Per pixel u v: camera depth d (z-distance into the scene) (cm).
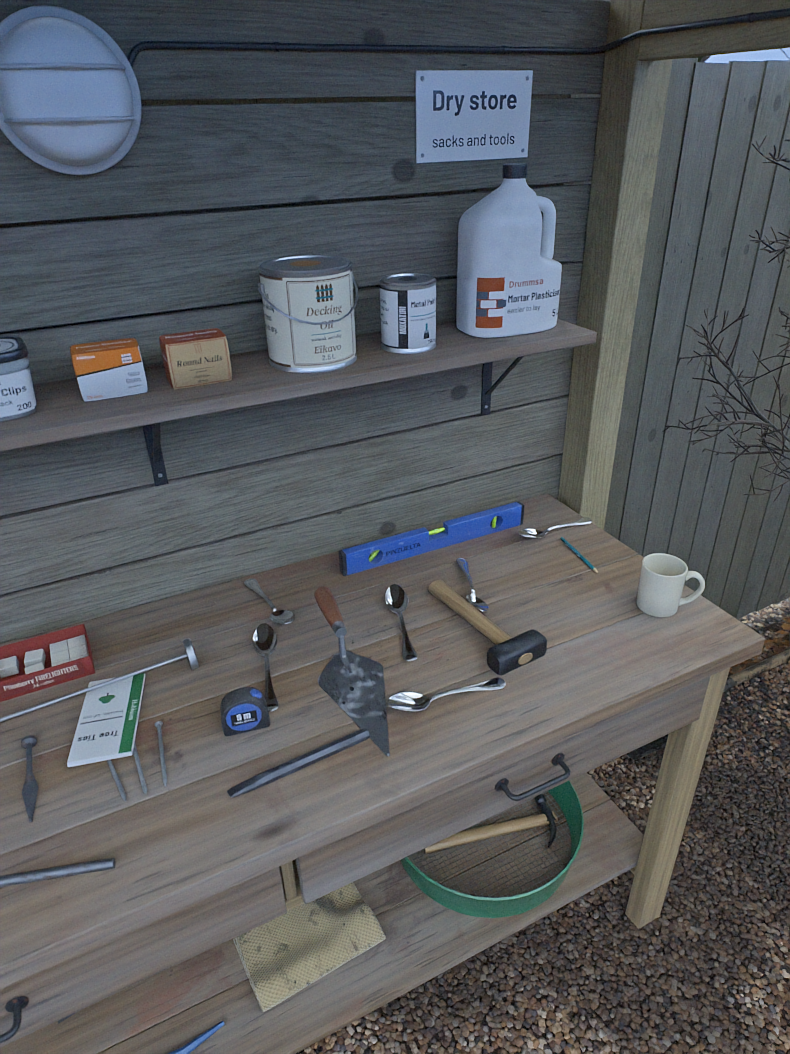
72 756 103.4
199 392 108.7
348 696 115.7
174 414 104.3
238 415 132.1
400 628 131.0
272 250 121.6
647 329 180.0
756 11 105.1
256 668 122.3
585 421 162.8
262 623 129.3
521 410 162.3
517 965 162.3
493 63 124.3
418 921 152.2
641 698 116.4
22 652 124.9
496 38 122.7
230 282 120.9
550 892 154.4
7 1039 81.9
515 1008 154.7
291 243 122.5
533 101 130.7
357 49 112.7
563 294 153.1
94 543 130.7
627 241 143.1
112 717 110.6
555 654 123.8
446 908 154.6
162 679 120.4
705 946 165.1
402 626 129.7
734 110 161.7
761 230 182.4
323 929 149.0
